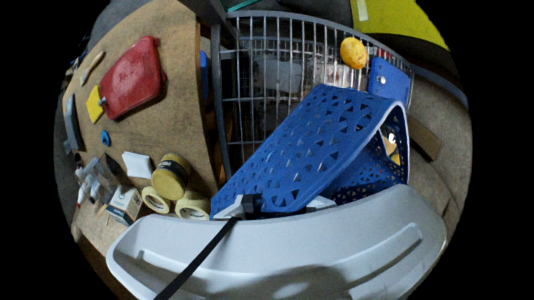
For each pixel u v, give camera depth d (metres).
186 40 0.181
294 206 0.096
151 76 0.189
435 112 0.448
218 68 0.253
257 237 0.063
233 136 0.855
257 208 0.126
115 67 0.150
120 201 0.276
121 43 0.134
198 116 0.259
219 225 0.074
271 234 0.063
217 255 0.052
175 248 0.054
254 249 0.055
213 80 0.265
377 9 0.379
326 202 0.090
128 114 0.228
